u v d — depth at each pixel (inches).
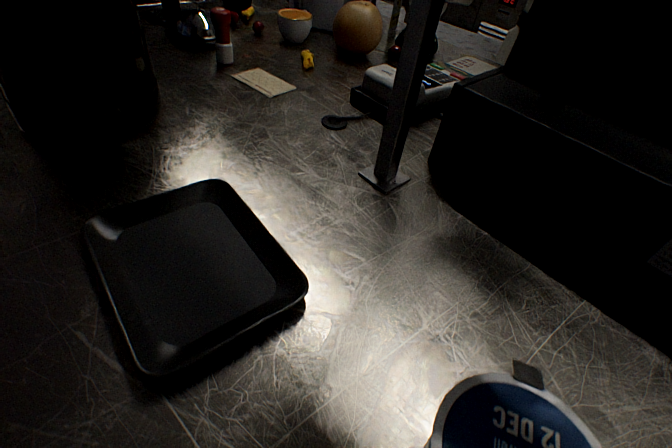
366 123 20.14
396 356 10.57
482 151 15.21
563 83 13.43
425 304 11.99
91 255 11.04
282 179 15.76
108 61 14.49
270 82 22.19
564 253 14.54
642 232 12.09
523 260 13.98
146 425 8.59
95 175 14.53
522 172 14.30
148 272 11.31
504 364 10.79
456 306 12.08
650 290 12.60
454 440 5.81
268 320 10.24
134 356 9.06
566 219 13.76
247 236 12.78
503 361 10.86
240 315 10.64
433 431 5.87
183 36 24.18
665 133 13.53
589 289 13.32
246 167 16.06
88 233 11.71
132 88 15.83
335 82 23.48
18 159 14.66
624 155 12.14
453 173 16.80
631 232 12.33
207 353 9.34
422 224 14.76
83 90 14.45
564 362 11.08
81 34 13.39
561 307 12.57
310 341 10.58
